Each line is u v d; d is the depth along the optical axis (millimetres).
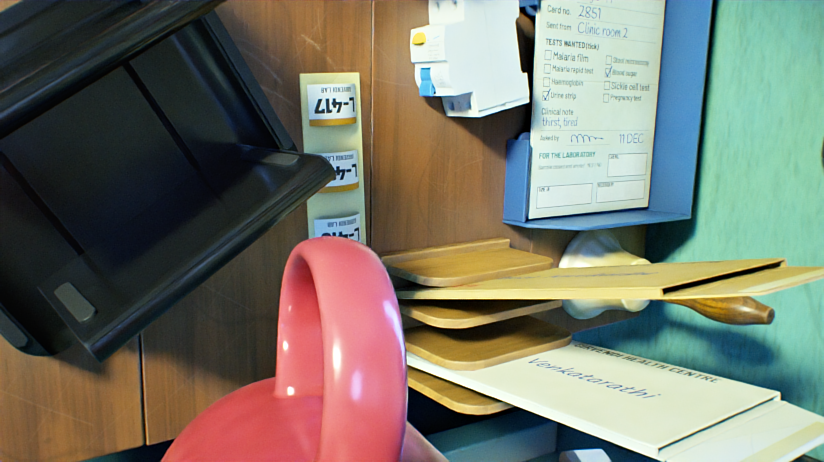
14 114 242
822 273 318
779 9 558
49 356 370
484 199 532
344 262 131
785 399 584
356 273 128
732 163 602
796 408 367
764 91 574
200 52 374
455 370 434
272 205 305
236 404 178
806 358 567
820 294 554
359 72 452
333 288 124
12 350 360
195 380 420
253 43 408
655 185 619
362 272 128
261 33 410
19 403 366
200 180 370
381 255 476
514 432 688
